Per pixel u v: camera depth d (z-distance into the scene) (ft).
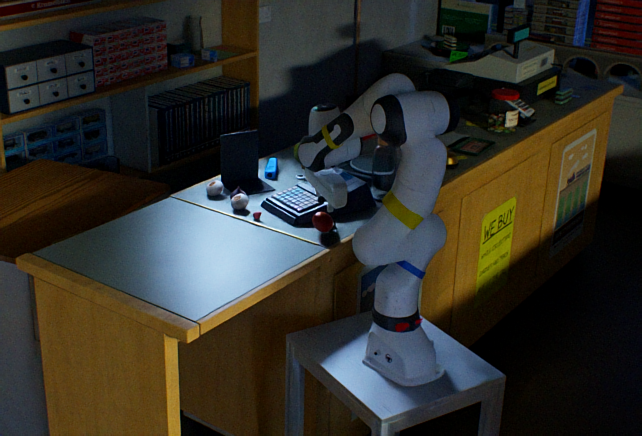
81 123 14.057
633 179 18.318
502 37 19.525
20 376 10.203
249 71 16.206
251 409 10.336
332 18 18.936
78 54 13.004
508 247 12.834
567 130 13.626
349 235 9.249
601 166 15.317
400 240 7.509
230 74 16.487
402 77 7.461
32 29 13.133
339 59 19.503
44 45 13.155
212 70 16.365
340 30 19.269
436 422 11.579
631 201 18.456
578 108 13.481
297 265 8.596
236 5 15.934
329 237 9.181
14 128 13.306
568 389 12.317
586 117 14.143
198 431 11.130
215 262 8.615
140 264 8.542
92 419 8.671
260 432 10.363
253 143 10.428
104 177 11.782
